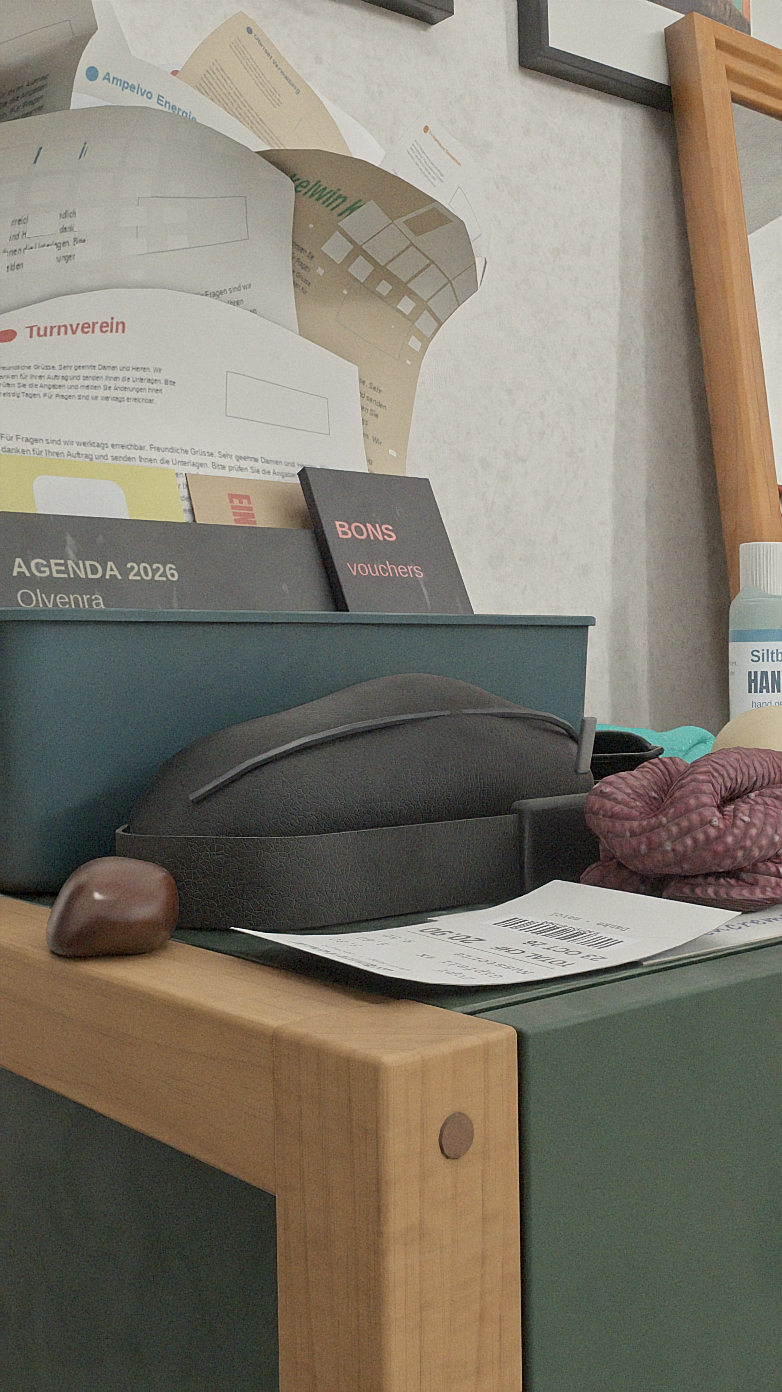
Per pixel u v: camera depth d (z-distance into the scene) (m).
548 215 0.979
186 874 0.402
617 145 1.023
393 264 0.684
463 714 0.465
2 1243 0.479
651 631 1.048
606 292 1.016
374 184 0.633
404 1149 0.270
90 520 0.566
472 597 0.935
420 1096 0.272
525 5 0.952
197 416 0.635
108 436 0.604
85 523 0.564
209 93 0.683
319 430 0.680
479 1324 0.282
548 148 0.979
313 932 0.396
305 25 0.848
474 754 0.460
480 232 0.724
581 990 0.325
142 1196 0.407
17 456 0.573
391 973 0.314
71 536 0.558
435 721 0.457
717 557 1.097
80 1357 0.438
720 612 1.100
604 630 1.016
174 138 0.579
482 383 0.940
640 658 1.041
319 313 0.682
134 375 0.613
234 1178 0.371
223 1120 0.309
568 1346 0.299
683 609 1.072
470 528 0.934
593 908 0.393
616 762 0.682
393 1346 0.269
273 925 0.396
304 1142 0.286
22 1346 0.469
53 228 0.565
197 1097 0.317
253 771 0.431
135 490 0.604
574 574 0.996
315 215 0.649
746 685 0.914
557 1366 0.297
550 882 0.422
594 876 0.424
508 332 0.955
